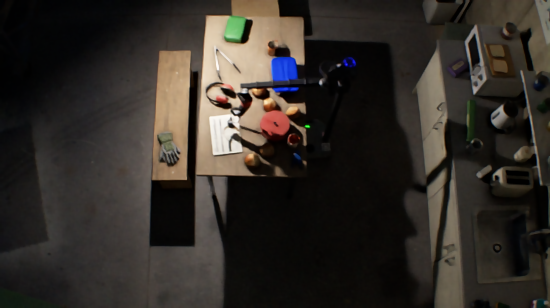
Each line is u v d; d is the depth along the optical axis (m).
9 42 4.252
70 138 4.574
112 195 4.415
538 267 3.402
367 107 4.774
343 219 4.419
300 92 3.973
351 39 5.011
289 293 4.197
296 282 4.229
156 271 4.215
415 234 4.394
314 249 4.325
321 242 4.347
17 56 4.446
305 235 4.363
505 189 3.421
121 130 4.616
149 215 4.370
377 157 4.615
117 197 4.411
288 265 4.274
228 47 4.083
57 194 4.396
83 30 4.957
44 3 5.062
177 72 4.316
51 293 4.107
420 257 4.328
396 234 4.389
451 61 3.924
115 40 4.926
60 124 4.616
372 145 4.651
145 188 4.447
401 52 4.986
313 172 4.549
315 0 5.151
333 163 4.582
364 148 4.639
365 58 4.946
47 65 4.816
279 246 4.324
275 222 4.391
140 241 4.293
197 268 4.238
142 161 4.527
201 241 4.315
